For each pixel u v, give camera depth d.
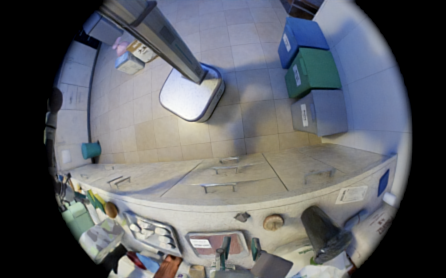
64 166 0.713
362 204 0.261
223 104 1.116
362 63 0.371
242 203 0.308
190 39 1.097
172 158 1.205
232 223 0.311
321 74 0.592
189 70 0.658
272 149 1.100
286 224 0.296
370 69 0.327
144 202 0.341
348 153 0.533
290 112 1.059
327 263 0.142
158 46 0.373
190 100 0.877
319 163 0.526
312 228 0.209
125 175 0.707
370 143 0.437
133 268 0.364
